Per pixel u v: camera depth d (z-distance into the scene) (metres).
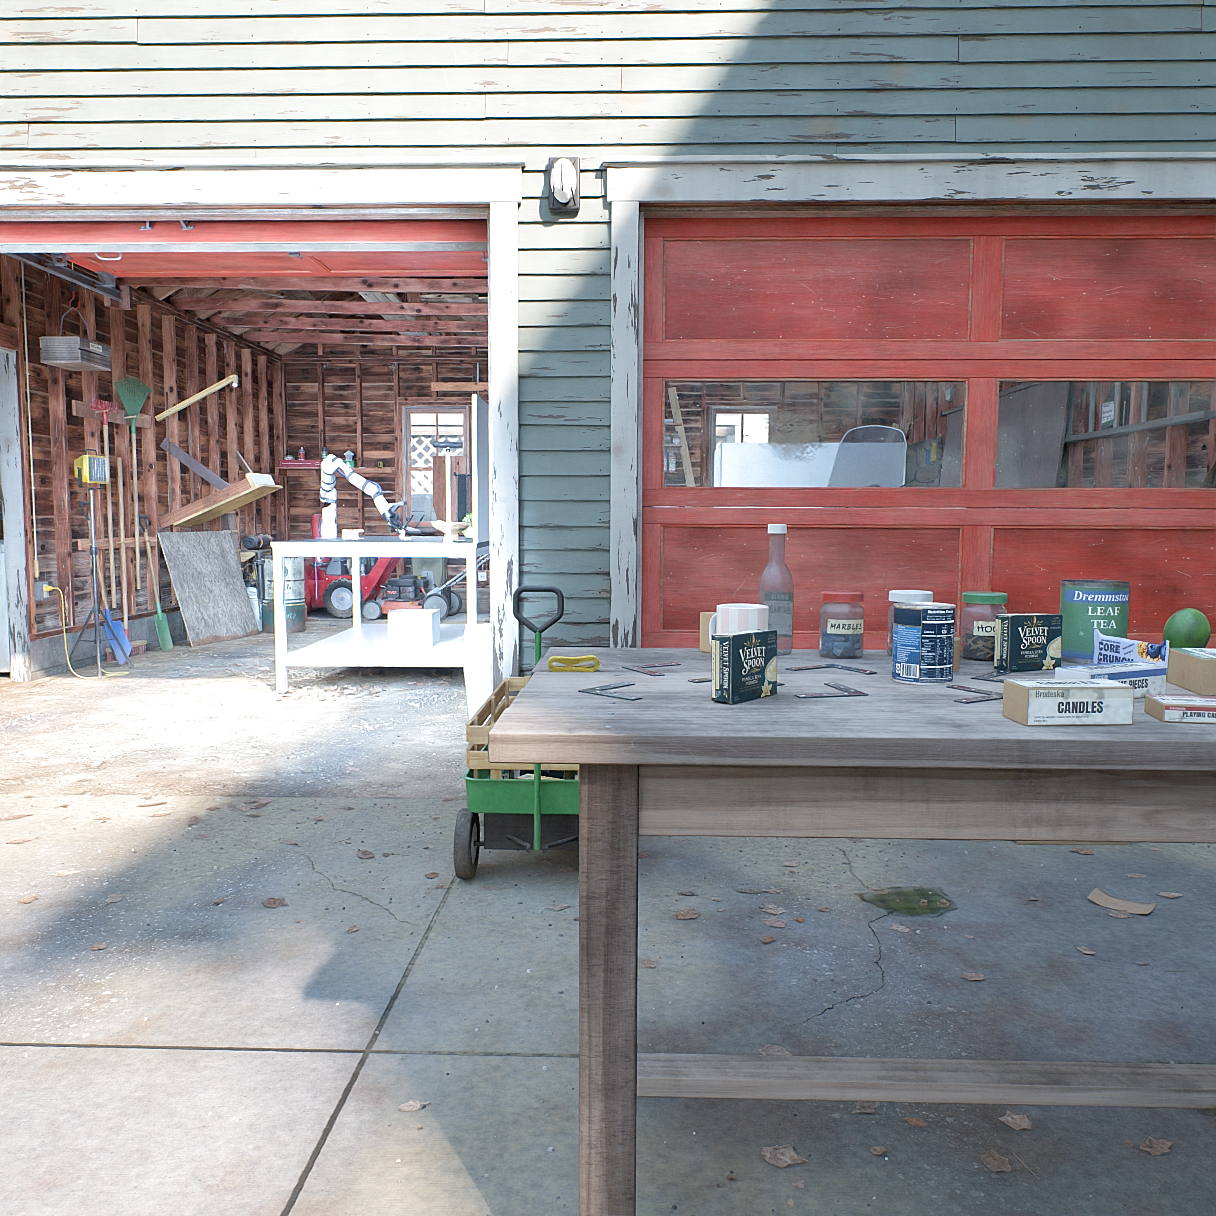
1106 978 2.276
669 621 3.749
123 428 7.380
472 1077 1.863
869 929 2.541
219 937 2.476
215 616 8.249
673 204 3.507
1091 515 3.654
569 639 3.638
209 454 9.005
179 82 3.505
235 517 9.460
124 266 5.486
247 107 3.505
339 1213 1.499
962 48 3.415
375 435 10.707
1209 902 2.730
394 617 6.160
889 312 3.623
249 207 3.556
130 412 7.333
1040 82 3.414
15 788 3.809
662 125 3.470
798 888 2.820
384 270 5.542
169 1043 1.979
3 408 6.076
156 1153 1.638
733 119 3.463
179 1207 1.510
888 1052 1.957
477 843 2.880
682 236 3.610
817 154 3.414
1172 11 3.386
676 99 3.460
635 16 3.442
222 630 8.285
